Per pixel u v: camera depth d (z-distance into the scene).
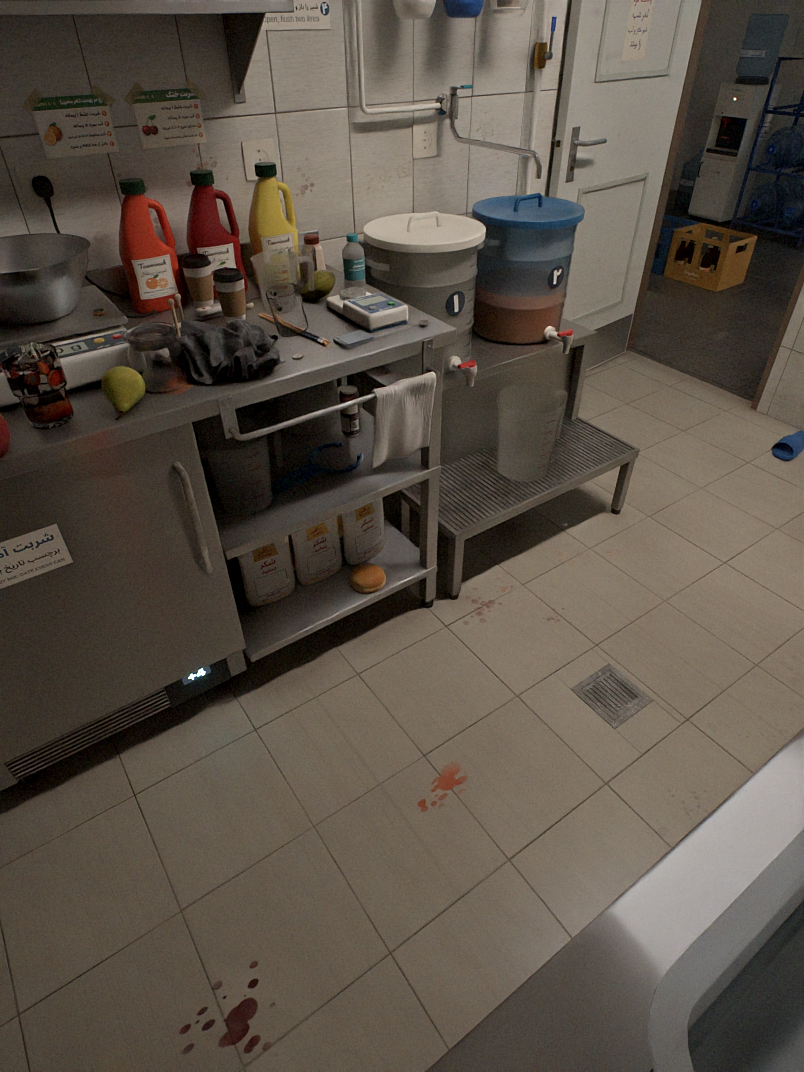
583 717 1.643
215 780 1.515
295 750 1.576
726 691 1.702
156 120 1.411
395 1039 1.130
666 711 1.656
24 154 1.313
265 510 1.500
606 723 1.629
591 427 2.263
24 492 1.073
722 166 5.123
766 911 0.321
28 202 1.354
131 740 1.601
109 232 1.472
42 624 1.219
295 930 1.266
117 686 1.403
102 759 1.559
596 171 2.531
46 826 1.431
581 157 2.436
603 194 2.626
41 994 1.185
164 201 1.504
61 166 1.358
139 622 1.348
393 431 1.385
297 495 1.545
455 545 1.832
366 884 1.332
